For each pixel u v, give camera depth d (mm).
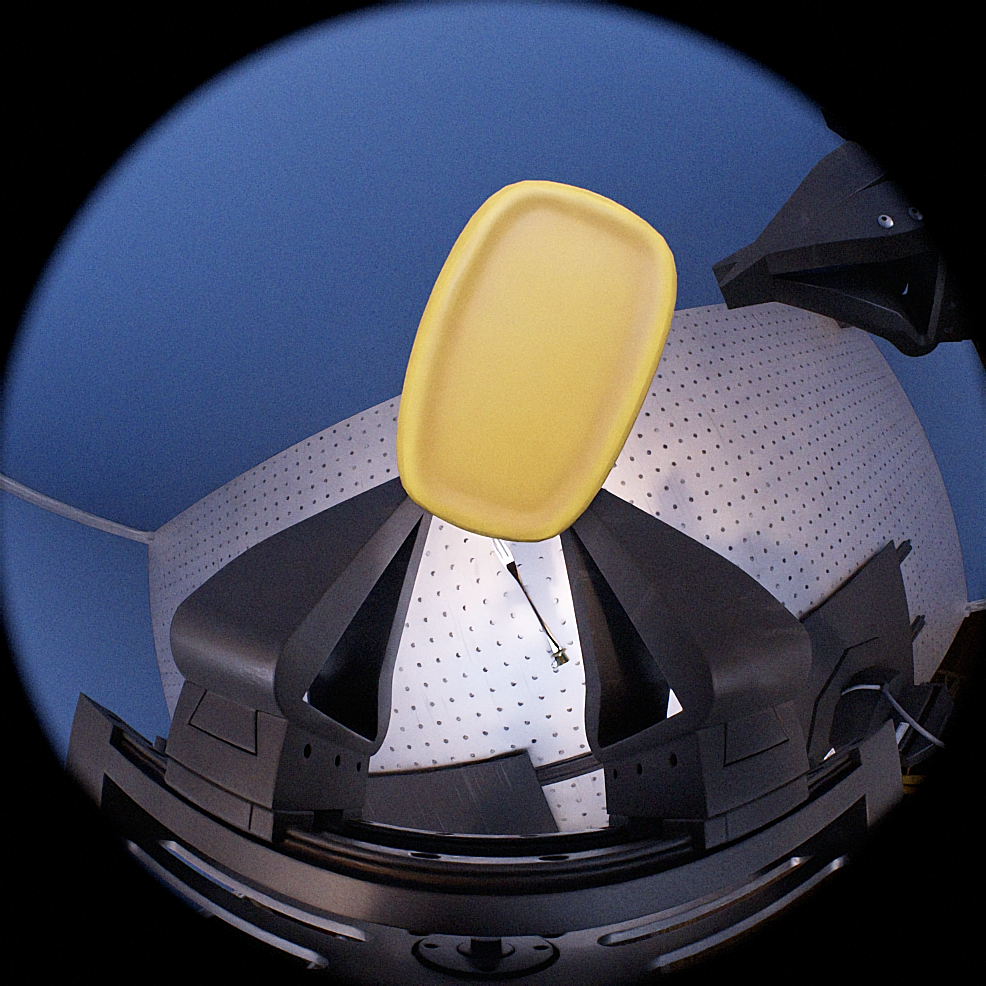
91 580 314
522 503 61
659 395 426
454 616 383
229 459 447
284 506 460
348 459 465
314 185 173
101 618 313
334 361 375
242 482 490
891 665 219
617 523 64
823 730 228
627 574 53
